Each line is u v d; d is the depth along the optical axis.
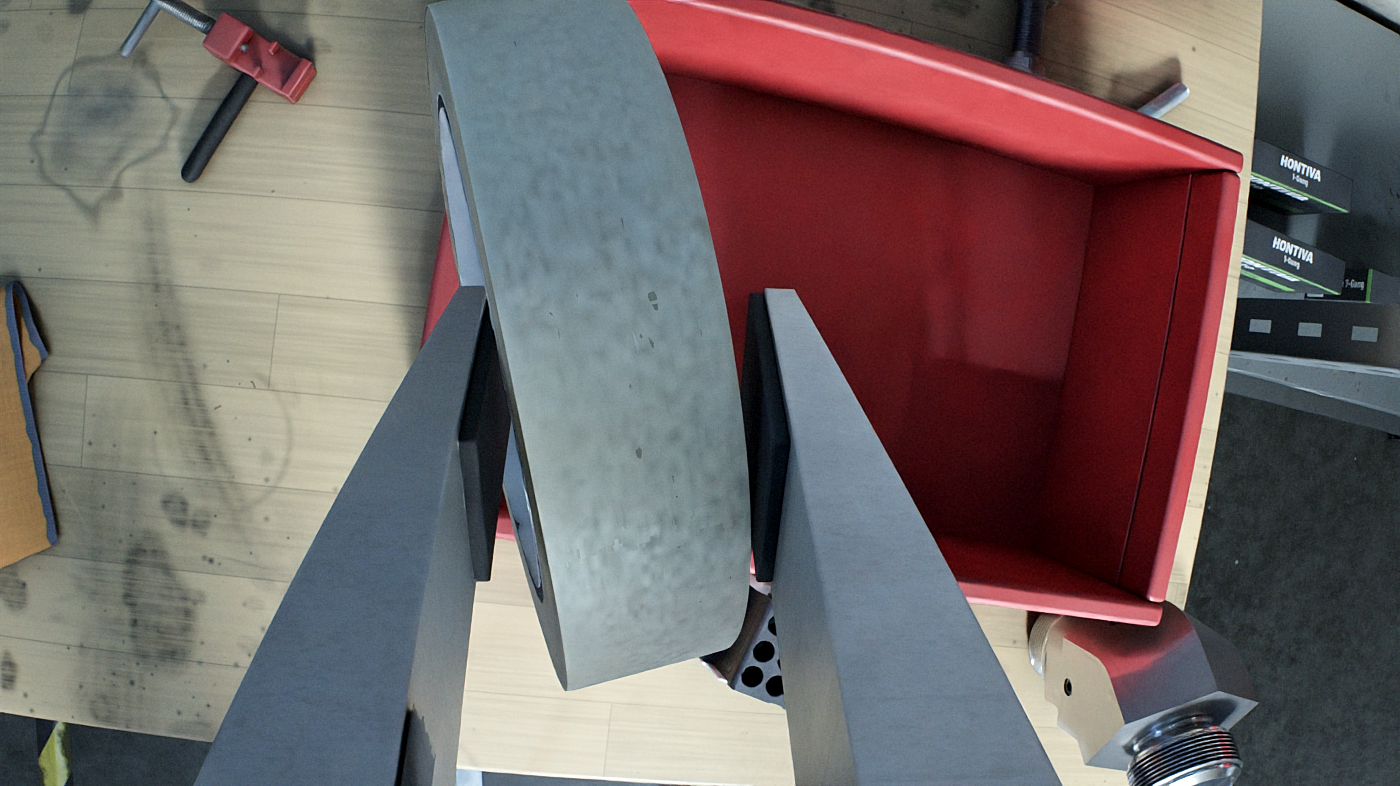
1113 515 0.465
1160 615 0.435
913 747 0.089
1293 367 0.924
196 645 0.463
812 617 0.107
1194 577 1.587
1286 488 1.598
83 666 0.451
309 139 0.430
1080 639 0.481
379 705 0.087
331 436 0.460
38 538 0.428
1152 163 0.429
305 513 0.464
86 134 0.403
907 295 0.494
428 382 0.122
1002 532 0.529
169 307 0.430
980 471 0.520
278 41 0.417
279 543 0.463
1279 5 0.849
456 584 0.117
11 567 0.433
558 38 0.126
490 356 0.129
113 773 1.277
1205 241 0.414
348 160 0.437
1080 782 0.585
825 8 0.469
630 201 0.120
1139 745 0.461
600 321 0.120
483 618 0.492
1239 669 0.458
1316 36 0.864
